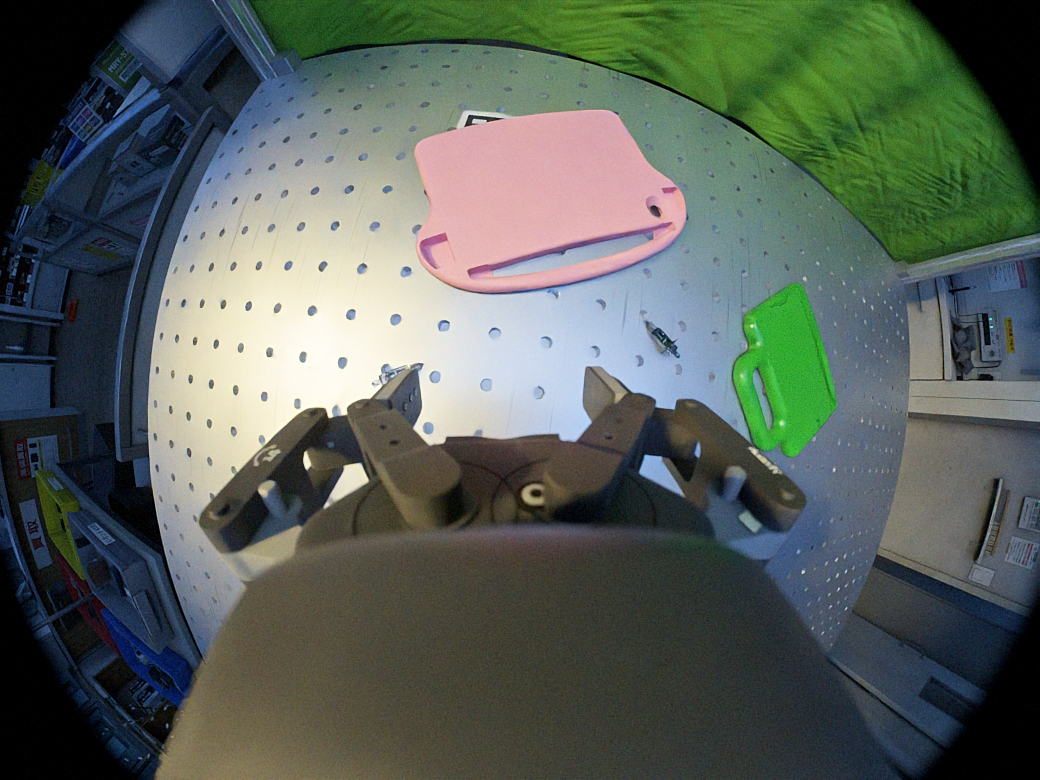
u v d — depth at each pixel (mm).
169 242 301
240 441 250
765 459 62
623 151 273
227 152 223
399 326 270
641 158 276
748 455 65
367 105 250
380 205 262
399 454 57
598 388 120
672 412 100
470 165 255
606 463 52
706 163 305
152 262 274
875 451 374
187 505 237
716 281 308
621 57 260
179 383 234
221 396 245
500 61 267
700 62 229
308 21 156
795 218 327
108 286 753
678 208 295
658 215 297
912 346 534
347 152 253
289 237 250
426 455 53
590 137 268
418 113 260
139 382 297
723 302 309
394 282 268
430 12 199
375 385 254
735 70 215
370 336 267
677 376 304
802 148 289
